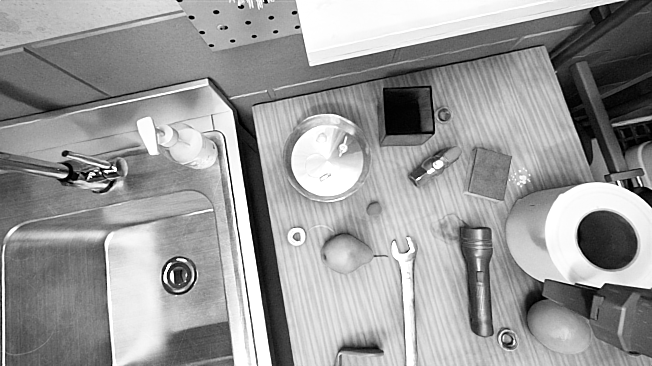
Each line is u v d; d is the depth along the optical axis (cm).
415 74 58.9
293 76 52.8
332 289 52.9
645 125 107.9
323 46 25.2
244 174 56.5
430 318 51.2
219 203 54.4
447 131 56.6
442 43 51.6
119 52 38.2
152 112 52.0
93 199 55.9
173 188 55.4
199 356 71.9
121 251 77.3
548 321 44.6
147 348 72.9
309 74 53.2
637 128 110.1
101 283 74.6
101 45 36.4
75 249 69.6
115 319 74.5
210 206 75.2
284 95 59.4
